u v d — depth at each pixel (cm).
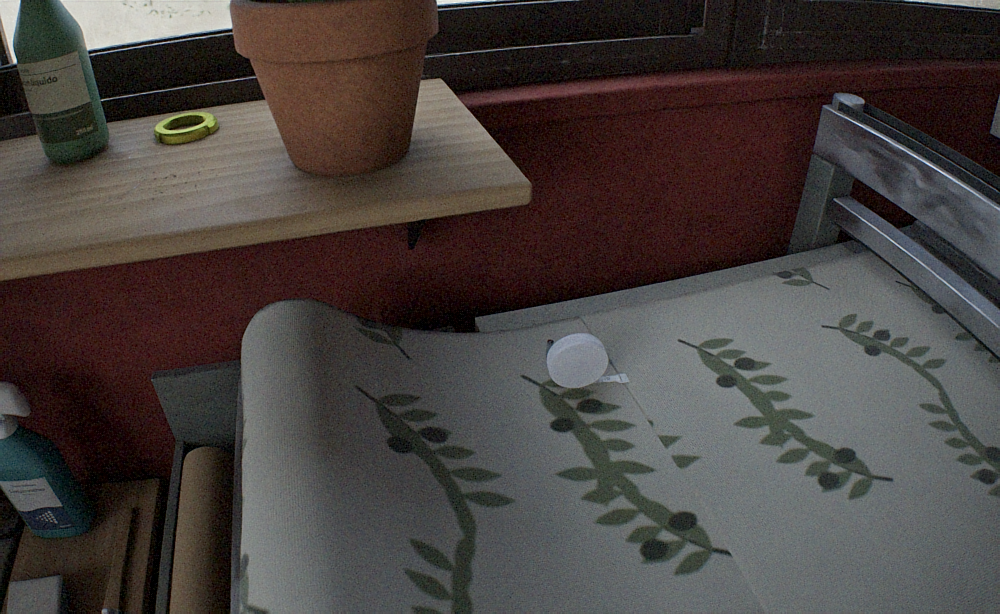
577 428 48.1
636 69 64.8
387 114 39.8
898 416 43.1
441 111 52.0
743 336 55.0
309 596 29.3
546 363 55.1
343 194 39.5
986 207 41.5
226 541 51.6
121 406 70.1
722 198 70.7
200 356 68.4
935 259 50.8
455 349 56.3
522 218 66.9
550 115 60.2
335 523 33.9
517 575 36.0
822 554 34.2
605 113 61.1
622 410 49.3
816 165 64.6
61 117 46.0
